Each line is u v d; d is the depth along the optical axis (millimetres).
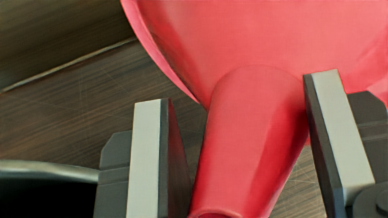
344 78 166
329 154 127
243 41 162
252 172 138
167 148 136
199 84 174
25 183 351
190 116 545
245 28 163
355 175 122
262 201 136
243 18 164
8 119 543
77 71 545
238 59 161
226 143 143
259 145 143
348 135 130
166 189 127
